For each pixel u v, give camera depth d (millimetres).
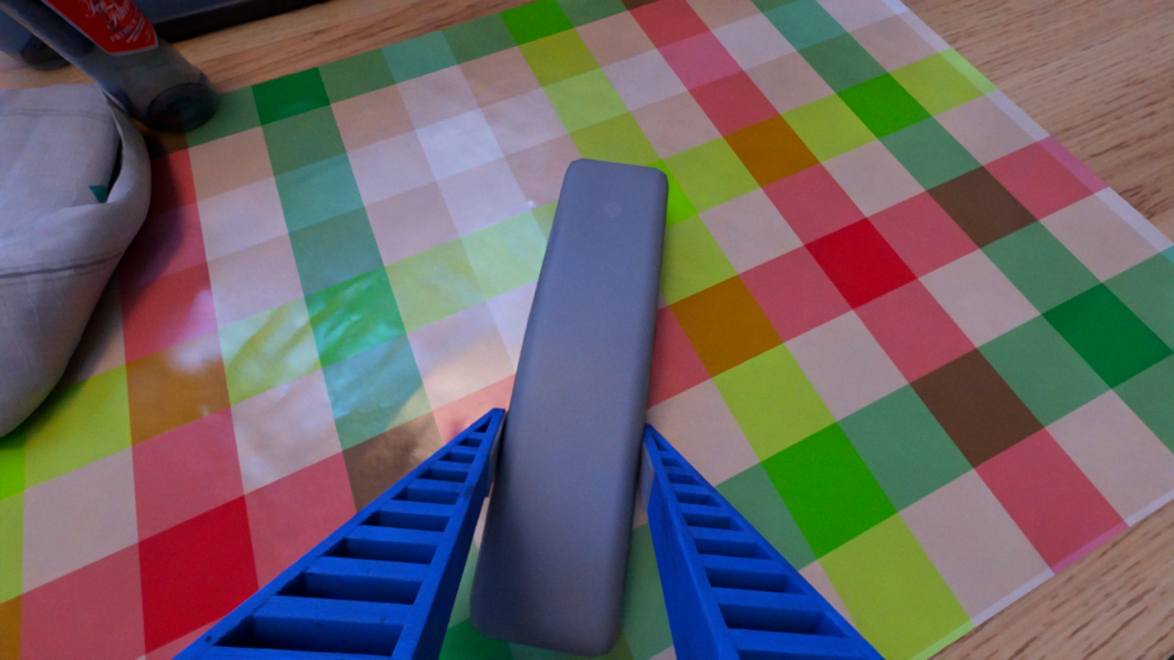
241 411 172
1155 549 156
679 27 257
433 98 235
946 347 183
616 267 155
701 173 217
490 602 122
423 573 78
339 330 185
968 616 148
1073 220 207
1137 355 182
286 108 232
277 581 72
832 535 157
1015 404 174
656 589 150
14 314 157
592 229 163
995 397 175
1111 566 154
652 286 154
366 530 86
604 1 265
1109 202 211
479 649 144
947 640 145
